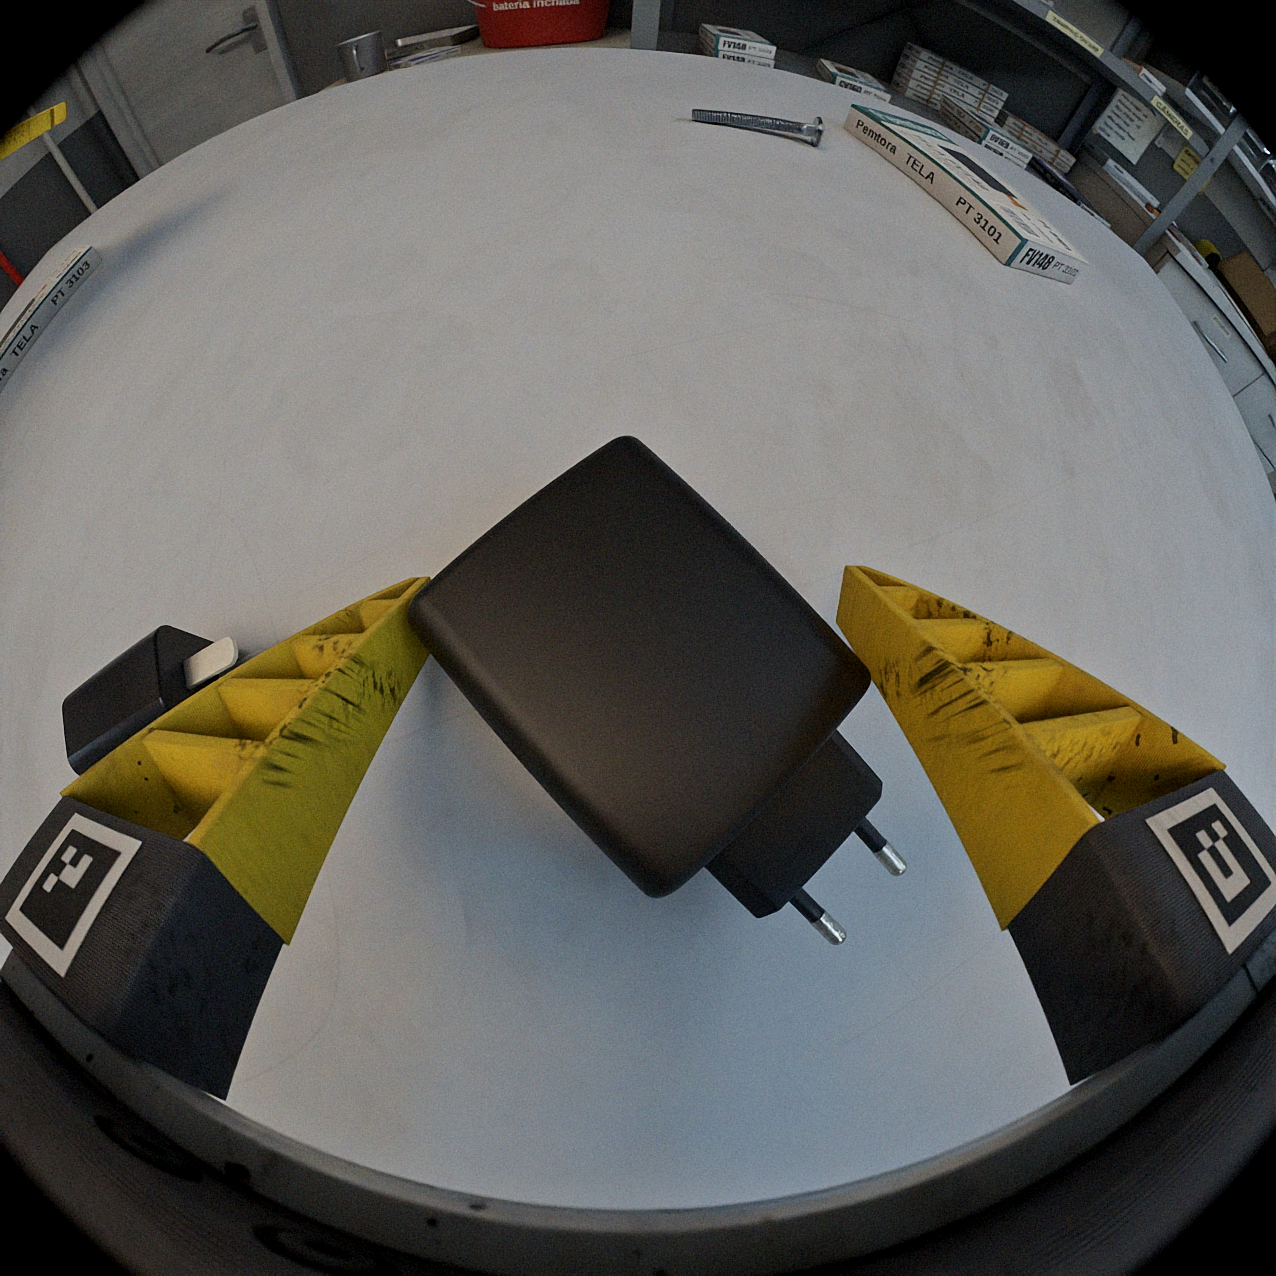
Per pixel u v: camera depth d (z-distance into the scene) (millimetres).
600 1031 88
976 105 364
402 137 168
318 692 57
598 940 93
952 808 55
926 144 164
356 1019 84
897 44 340
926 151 159
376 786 97
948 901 97
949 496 122
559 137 164
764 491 118
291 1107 73
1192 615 124
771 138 177
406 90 200
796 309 135
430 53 330
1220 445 167
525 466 116
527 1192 73
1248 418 437
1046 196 233
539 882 95
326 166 161
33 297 123
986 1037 88
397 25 346
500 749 101
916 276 149
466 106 181
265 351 123
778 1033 89
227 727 60
